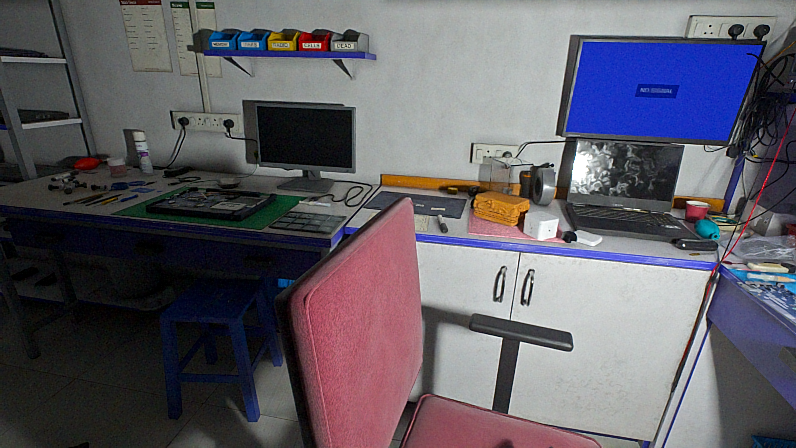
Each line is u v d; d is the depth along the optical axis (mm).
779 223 1247
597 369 1275
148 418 1447
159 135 1885
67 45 1792
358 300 541
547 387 1336
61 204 1390
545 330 877
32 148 2059
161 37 1708
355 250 545
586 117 1434
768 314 898
